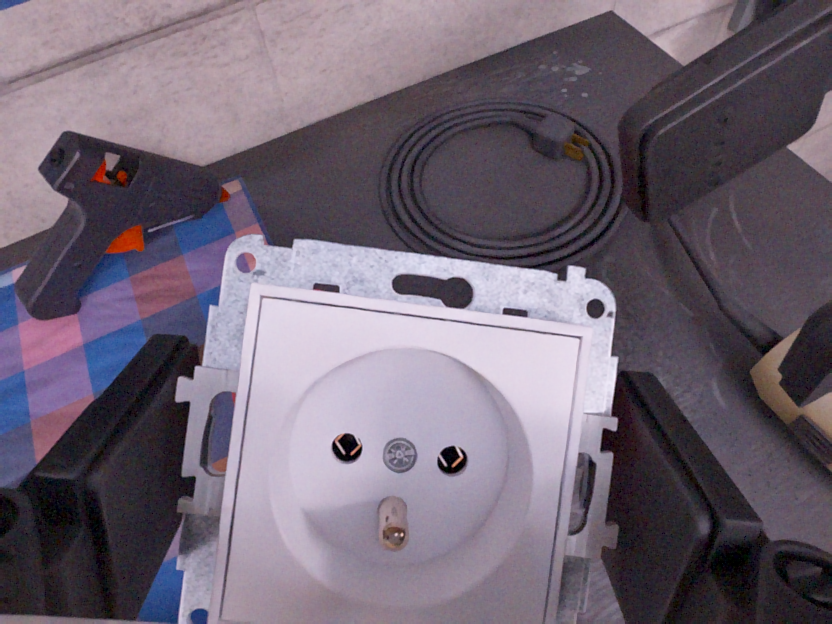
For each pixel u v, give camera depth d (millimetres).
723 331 415
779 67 94
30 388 435
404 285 459
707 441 374
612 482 102
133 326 458
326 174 531
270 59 533
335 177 528
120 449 75
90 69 468
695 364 403
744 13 757
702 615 75
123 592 80
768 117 104
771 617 62
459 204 499
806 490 353
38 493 69
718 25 783
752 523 72
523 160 521
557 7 636
